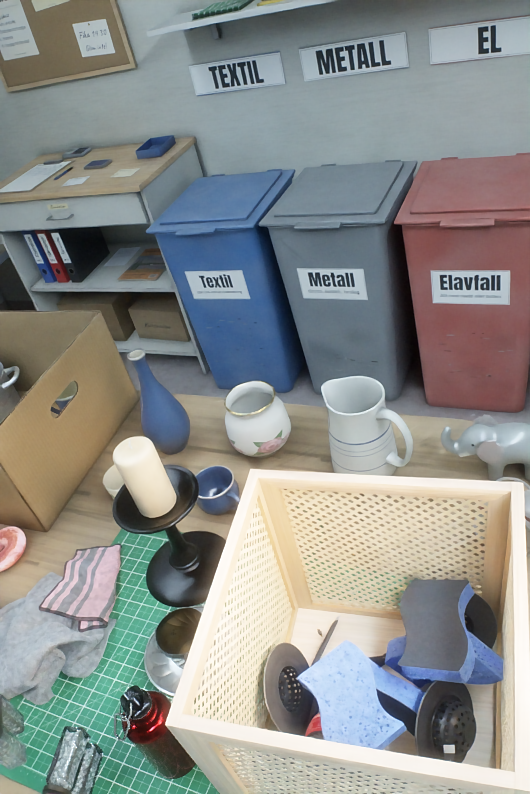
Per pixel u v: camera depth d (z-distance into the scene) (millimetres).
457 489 675
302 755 523
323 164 2527
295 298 2434
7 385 1429
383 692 750
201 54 2500
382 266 2192
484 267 2034
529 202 1894
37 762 872
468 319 2194
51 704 935
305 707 811
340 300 2358
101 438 1344
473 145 2345
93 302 3150
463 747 701
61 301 3243
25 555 1180
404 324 2543
